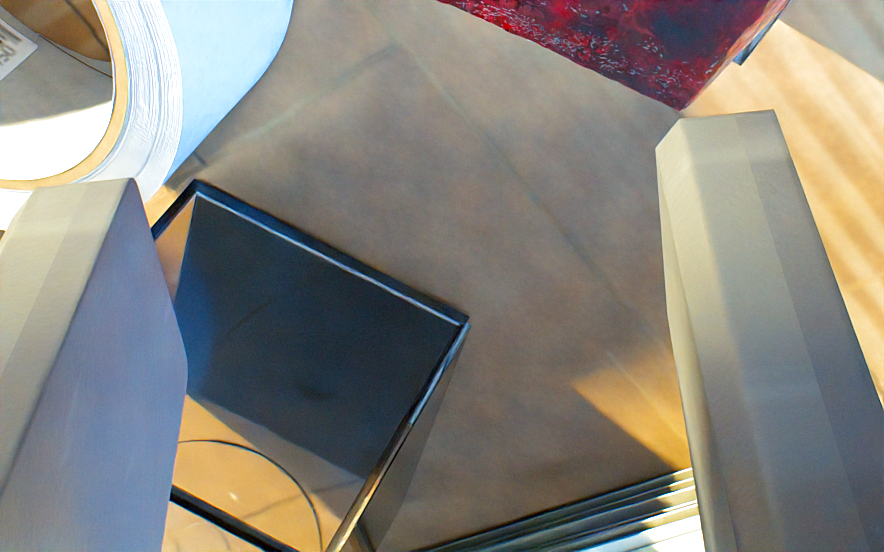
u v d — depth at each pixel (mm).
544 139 332
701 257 100
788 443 82
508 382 376
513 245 352
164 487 116
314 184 364
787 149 110
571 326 359
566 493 390
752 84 306
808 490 79
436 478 405
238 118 362
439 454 399
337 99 348
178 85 297
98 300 105
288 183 367
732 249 99
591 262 346
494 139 337
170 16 290
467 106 335
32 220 111
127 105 305
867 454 81
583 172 333
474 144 340
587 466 382
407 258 366
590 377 365
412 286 371
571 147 331
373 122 347
